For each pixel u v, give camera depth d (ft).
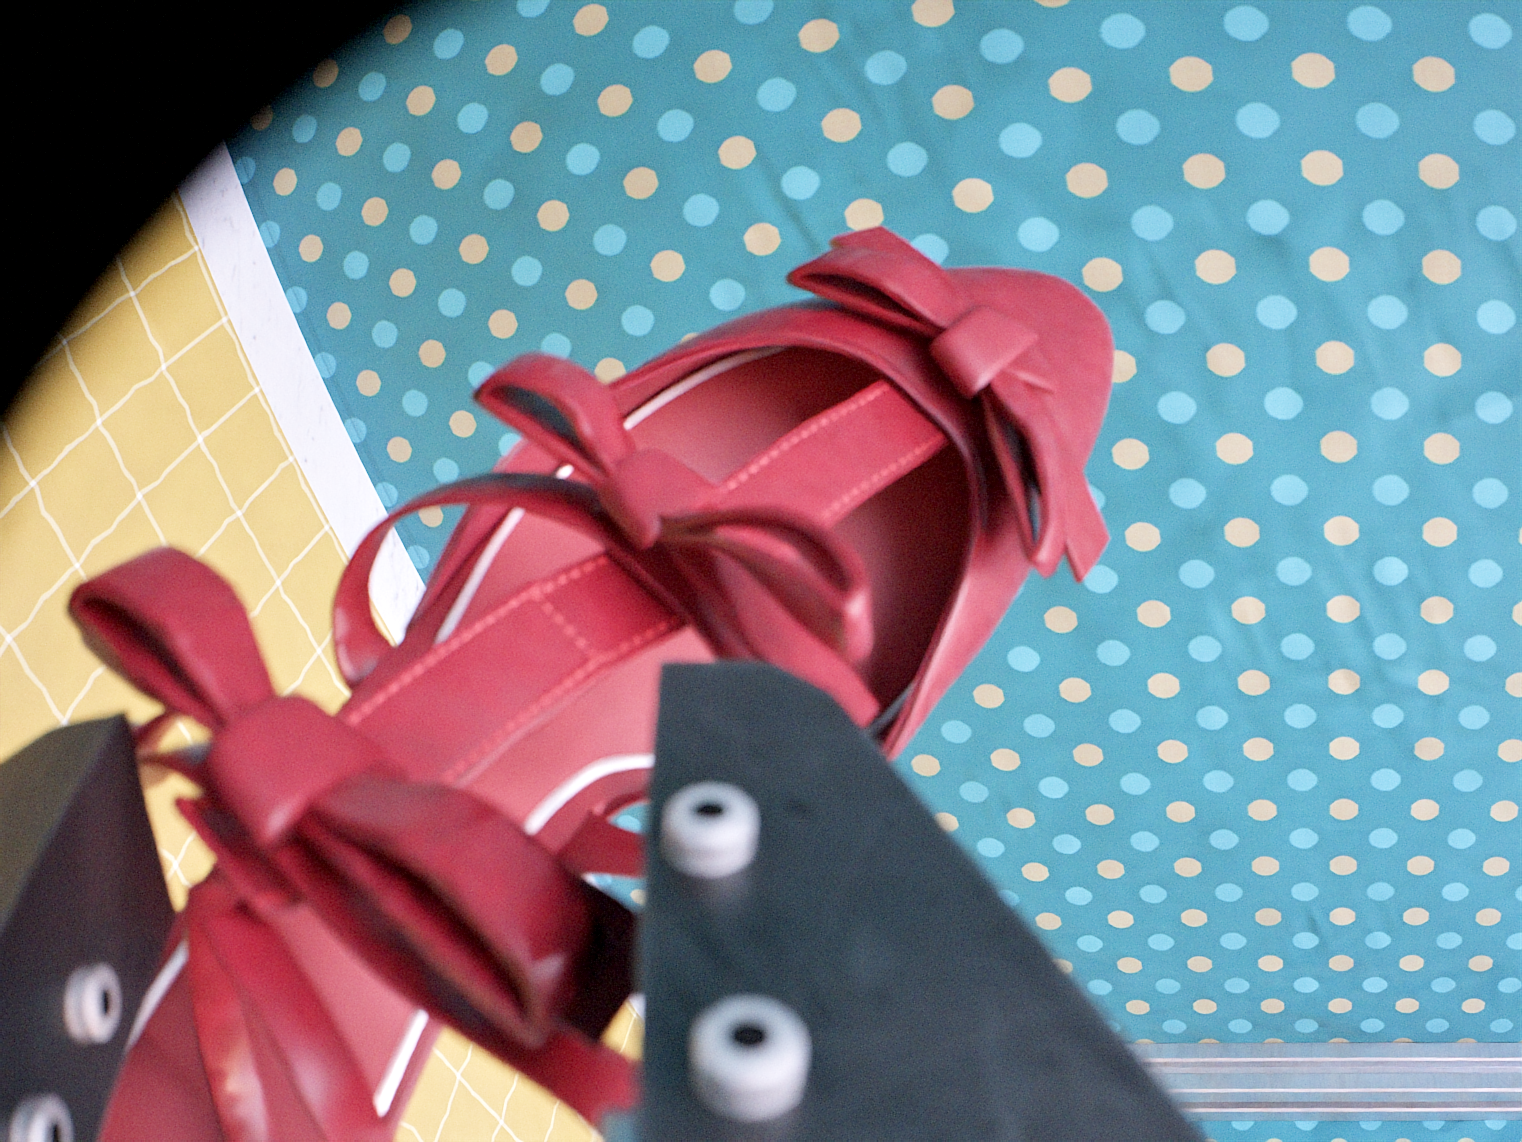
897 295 0.495
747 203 1.162
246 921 0.262
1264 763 2.008
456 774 0.339
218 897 0.280
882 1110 0.216
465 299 1.229
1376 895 2.265
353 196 1.021
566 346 1.330
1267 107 1.036
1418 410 1.401
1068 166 1.130
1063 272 1.269
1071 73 1.010
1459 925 2.313
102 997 0.227
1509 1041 2.624
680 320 1.315
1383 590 1.675
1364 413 1.418
